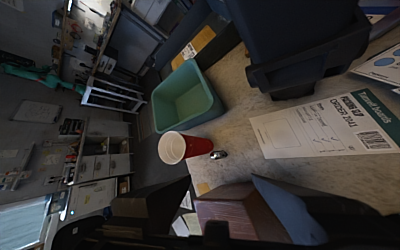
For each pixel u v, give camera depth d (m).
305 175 0.164
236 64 0.278
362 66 0.137
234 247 0.051
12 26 1.572
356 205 0.052
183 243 0.062
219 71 0.308
